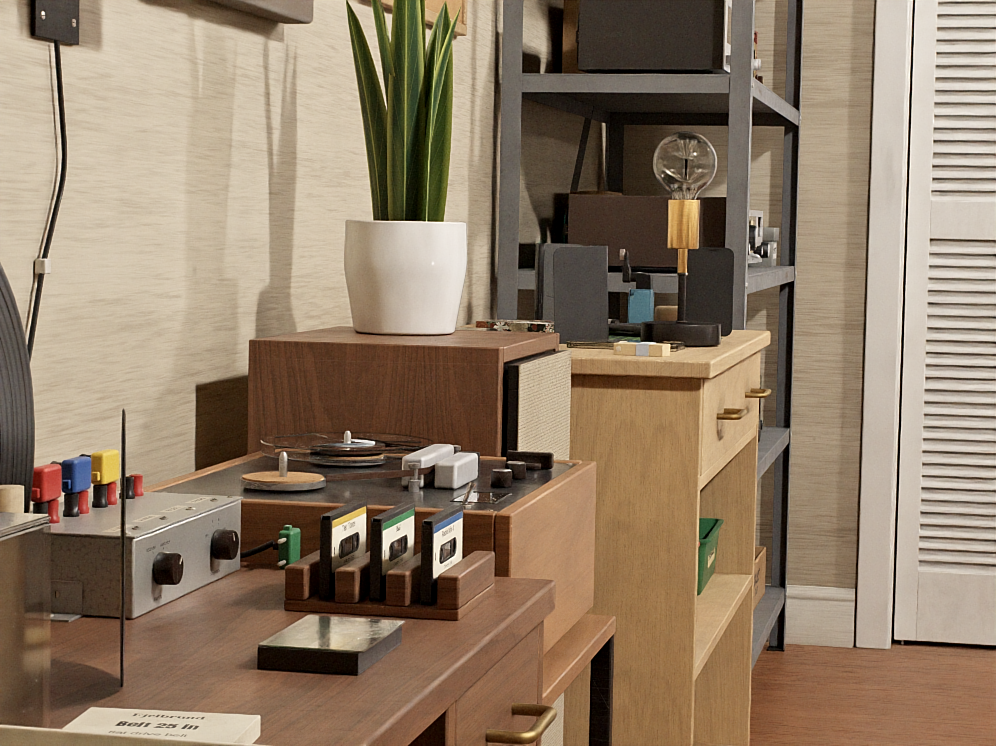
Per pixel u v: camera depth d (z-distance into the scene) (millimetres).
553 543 1987
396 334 2492
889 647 5009
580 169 4631
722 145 5019
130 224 2189
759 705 4386
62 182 1998
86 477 1638
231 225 2492
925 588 5028
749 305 5029
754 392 3427
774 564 4980
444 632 1511
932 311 4986
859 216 4959
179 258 2330
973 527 5011
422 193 2520
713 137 5022
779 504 4968
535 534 1899
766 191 5003
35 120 1957
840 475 5008
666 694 2814
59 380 2029
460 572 1568
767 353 5028
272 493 1915
